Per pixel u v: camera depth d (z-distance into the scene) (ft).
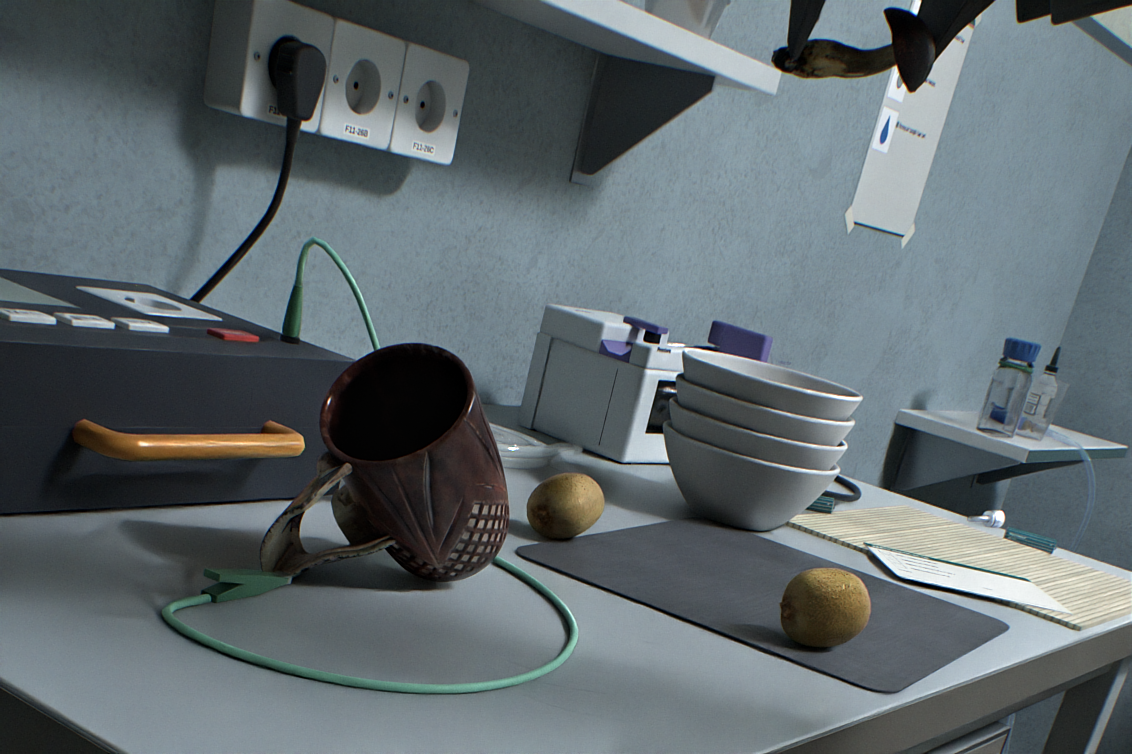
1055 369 8.819
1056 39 7.555
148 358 2.670
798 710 2.609
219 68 3.617
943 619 3.525
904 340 7.536
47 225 3.462
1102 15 7.898
